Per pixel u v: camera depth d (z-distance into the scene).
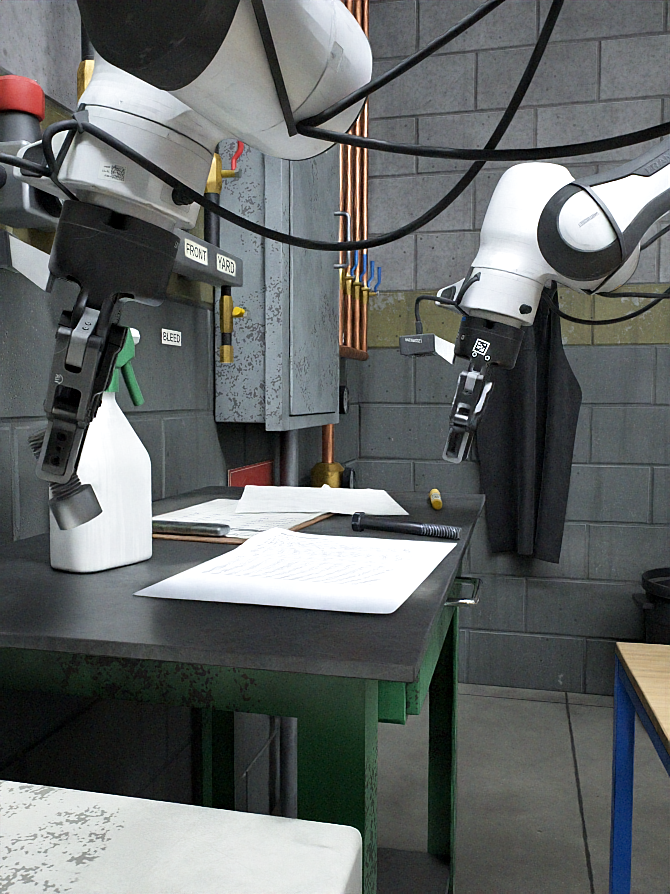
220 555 0.865
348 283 2.344
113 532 0.791
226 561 0.829
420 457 2.847
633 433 2.673
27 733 0.983
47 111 0.999
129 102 0.466
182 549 0.897
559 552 2.642
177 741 1.418
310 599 0.676
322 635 0.578
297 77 0.417
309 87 0.427
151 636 0.575
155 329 1.304
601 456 2.702
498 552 2.783
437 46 0.433
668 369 2.635
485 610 2.828
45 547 0.907
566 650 2.772
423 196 2.785
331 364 1.843
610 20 2.607
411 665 0.515
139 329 1.250
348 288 2.345
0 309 0.918
